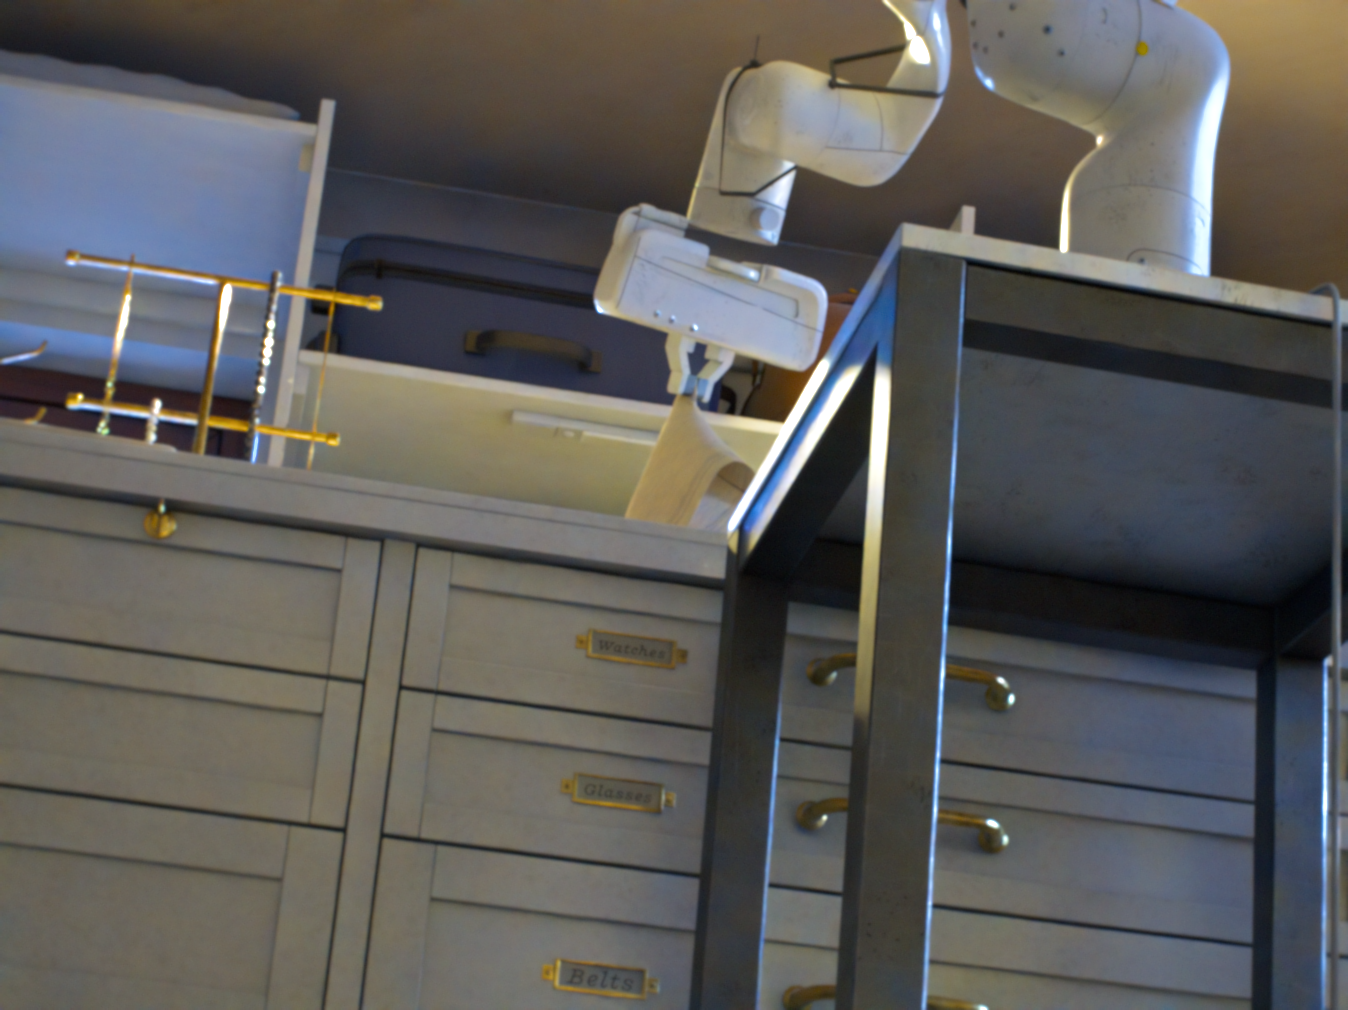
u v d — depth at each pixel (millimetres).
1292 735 2114
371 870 2031
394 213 4880
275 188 4428
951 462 1657
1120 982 2115
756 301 2535
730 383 4933
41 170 4424
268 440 4728
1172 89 2007
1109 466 1949
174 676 2050
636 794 2095
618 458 4377
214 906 2005
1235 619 2138
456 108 4623
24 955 1967
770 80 2422
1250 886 2168
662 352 4323
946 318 1689
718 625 2154
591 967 2044
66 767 2012
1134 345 1712
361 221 4875
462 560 2124
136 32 4480
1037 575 2115
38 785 2003
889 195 4781
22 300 4719
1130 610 2122
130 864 2003
